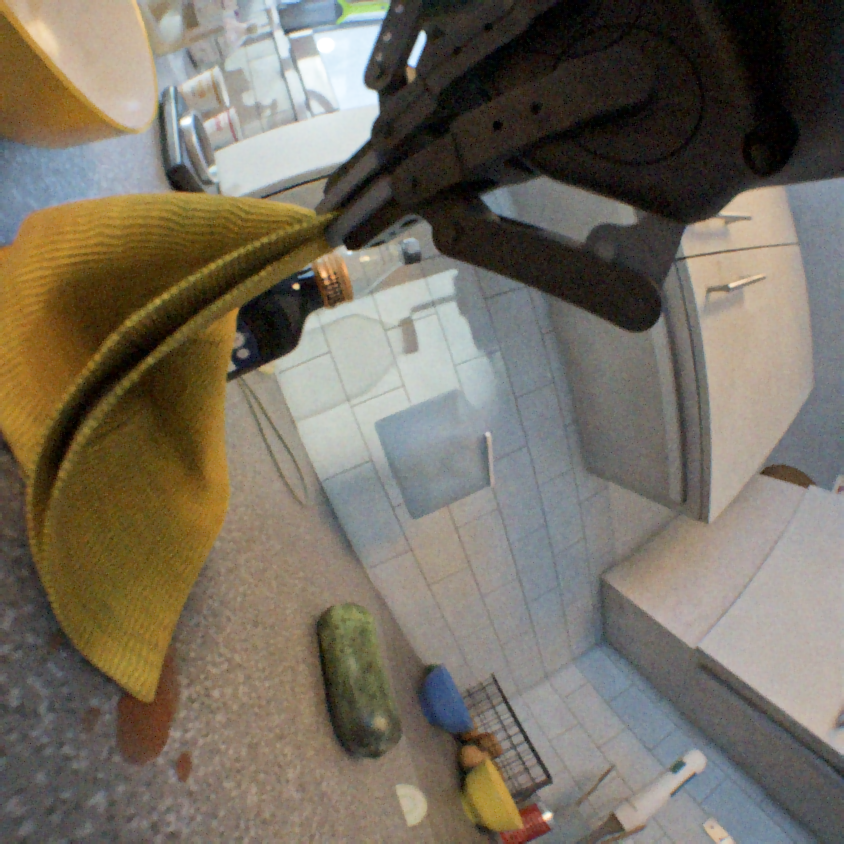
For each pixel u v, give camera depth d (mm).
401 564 625
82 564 62
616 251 56
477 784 311
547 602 758
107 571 74
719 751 367
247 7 301
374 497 588
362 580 538
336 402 543
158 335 82
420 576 641
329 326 519
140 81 67
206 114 355
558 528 721
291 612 226
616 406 548
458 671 722
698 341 339
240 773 78
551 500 700
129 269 72
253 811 66
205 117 348
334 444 553
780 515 617
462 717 415
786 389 457
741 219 284
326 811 102
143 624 78
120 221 58
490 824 256
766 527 620
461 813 268
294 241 92
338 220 93
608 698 677
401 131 65
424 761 297
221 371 135
